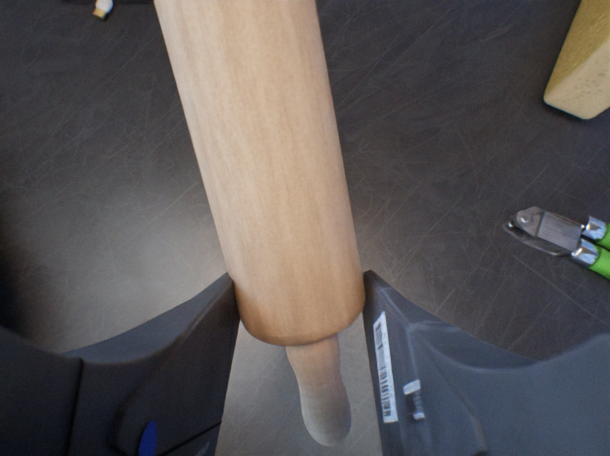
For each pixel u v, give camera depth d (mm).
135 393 65
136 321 397
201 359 99
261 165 111
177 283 404
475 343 84
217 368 117
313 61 112
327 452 383
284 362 395
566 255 417
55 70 435
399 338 100
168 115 430
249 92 106
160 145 425
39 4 446
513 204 424
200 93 109
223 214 121
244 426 385
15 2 446
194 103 112
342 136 431
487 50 450
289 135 110
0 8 445
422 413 83
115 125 427
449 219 420
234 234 121
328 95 119
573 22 444
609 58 344
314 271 121
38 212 412
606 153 435
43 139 423
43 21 443
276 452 382
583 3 437
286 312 124
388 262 412
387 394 112
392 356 107
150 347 77
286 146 111
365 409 390
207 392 107
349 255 129
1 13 444
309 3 111
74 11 446
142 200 416
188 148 425
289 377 393
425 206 421
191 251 409
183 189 418
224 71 105
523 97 442
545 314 407
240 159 111
